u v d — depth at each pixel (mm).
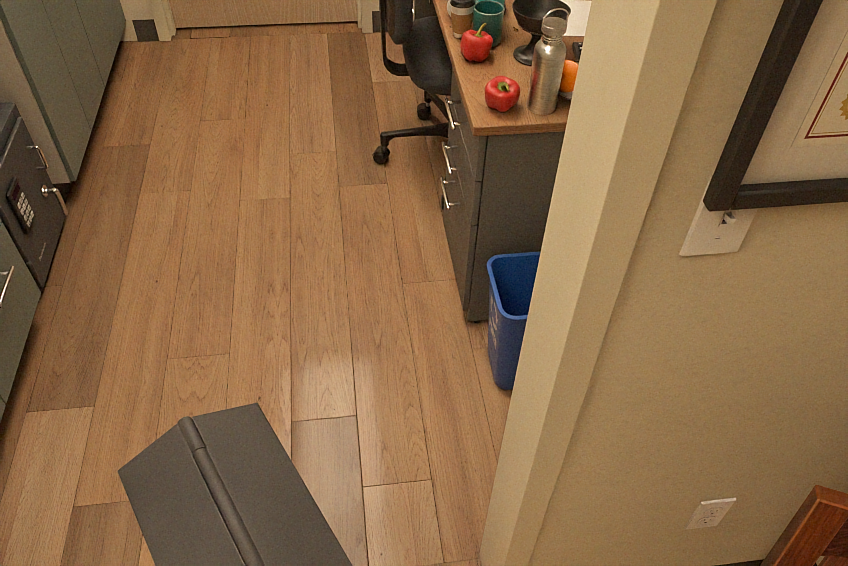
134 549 1721
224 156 2770
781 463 1275
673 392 1046
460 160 2008
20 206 2092
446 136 2700
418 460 1903
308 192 2637
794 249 843
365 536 1758
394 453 1916
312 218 2541
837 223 819
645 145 682
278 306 2258
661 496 1311
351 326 2210
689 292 877
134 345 2138
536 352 1045
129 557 1708
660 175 729
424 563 1717
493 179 1813
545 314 980
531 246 2011
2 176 2027
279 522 989
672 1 576
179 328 2186
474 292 2123
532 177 1825
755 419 1141
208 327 2192
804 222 811
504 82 1690
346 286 2324
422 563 1717
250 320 2216
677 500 1334
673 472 1244
